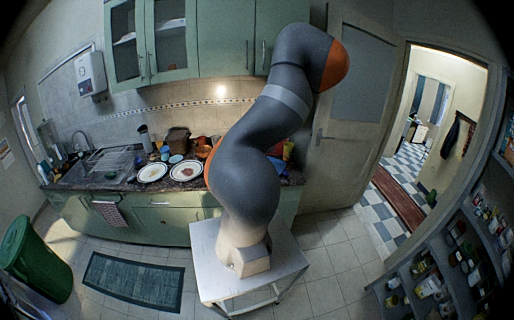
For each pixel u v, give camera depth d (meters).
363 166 1.552
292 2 0.612
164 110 1.206
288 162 1.184
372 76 0.998
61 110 0.930
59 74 0.713
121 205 1.020
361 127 1.257
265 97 0.356
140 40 0.640
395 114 1.236
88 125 1.123
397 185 2.250
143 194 0.972
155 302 0.993
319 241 1.568
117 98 1.060
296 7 0.631
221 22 0.668
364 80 1.022
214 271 0.546
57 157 0.867
